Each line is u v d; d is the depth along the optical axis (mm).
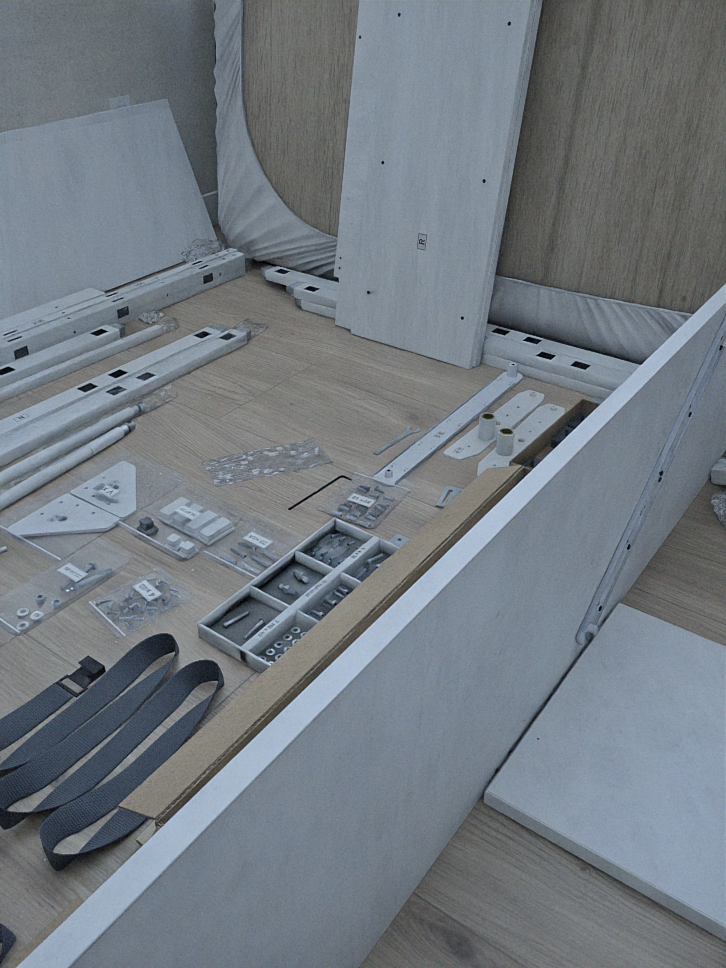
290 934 681
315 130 2130
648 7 1606
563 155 1798
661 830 955
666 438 1182
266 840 591
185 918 535
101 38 2254
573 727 1074
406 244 1929
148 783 908
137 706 1119
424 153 1838
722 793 995
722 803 984
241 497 1521
